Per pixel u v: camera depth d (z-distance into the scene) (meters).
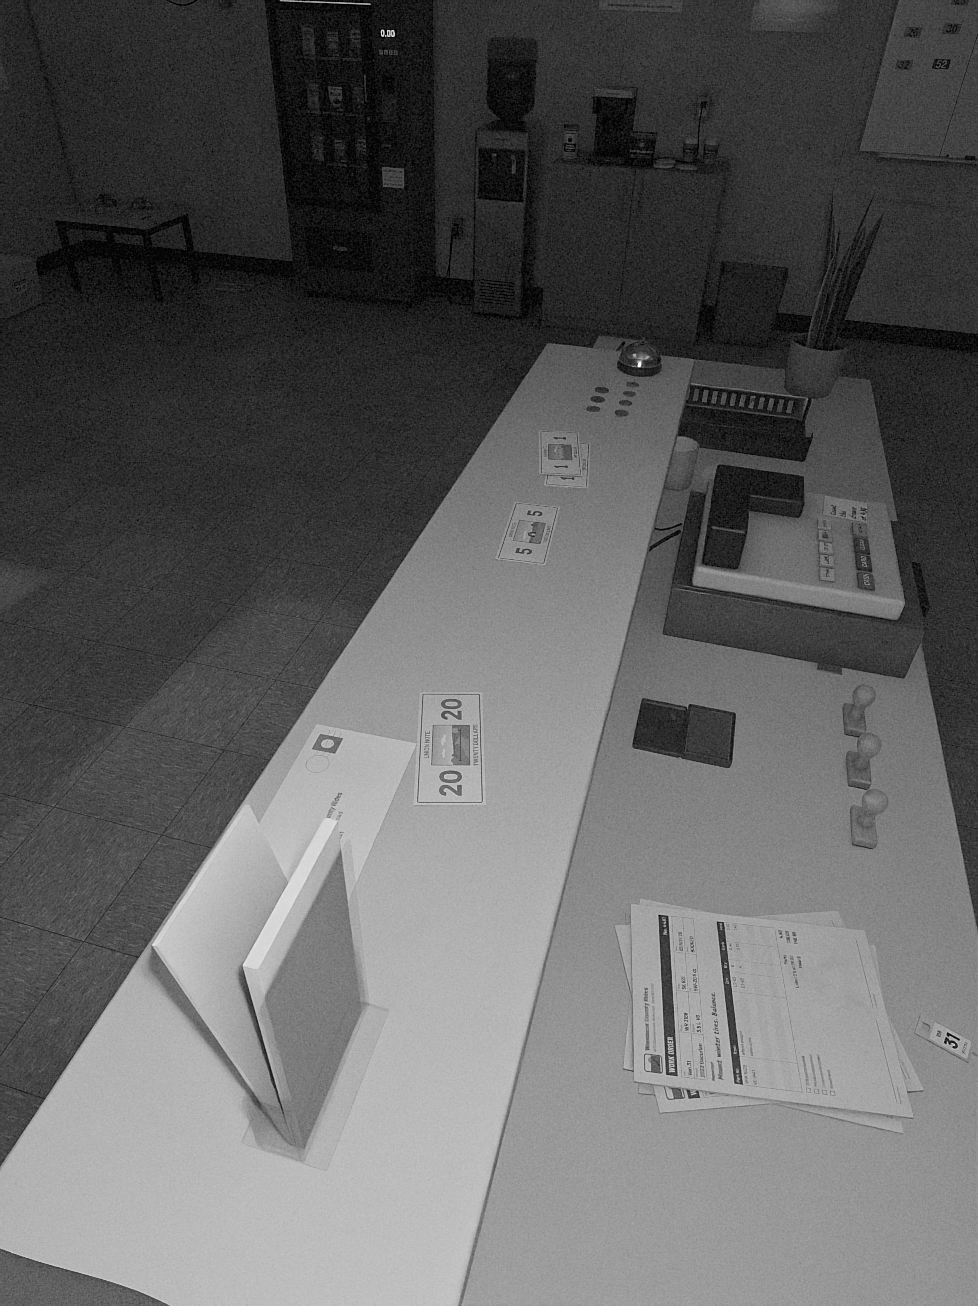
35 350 4.587
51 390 4.172
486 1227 0.783
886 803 1.105
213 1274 0.496
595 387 1.563
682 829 1.152
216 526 3.209
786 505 1.524
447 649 0.954
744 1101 0.867
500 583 1.058
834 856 1.123
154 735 2.340
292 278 5.739
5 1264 0.494
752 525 1.513
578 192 4.578
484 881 0.713
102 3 5.068
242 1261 0.501
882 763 1.258
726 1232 0.784
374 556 3.072
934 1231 0.789
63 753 2.279
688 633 1.471
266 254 5.722
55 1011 1.722
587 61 4.588
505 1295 0.743
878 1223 0.793
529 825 0.761
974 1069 0.907
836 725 1.319
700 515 1.617
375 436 3.851
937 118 4.318
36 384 4.226
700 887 1.080
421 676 0.917
